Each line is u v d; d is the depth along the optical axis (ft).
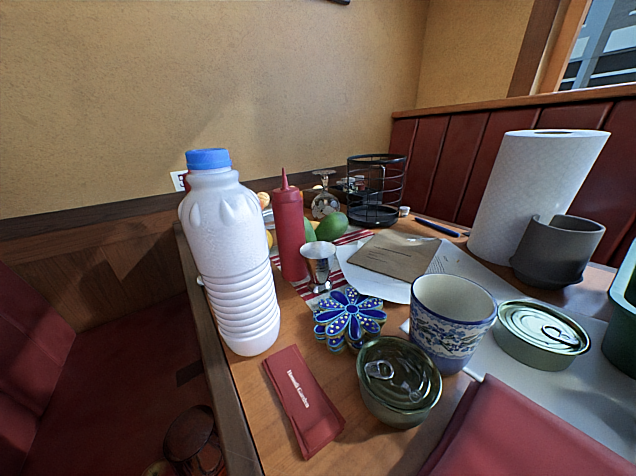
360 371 0.737
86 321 2.474
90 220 2.182
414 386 0.697
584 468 0.526
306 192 2.608
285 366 0.882
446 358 0.767
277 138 2.903
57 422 1.677
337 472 0.618
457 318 0.902
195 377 1.881
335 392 0.805
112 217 2.264
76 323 2.431
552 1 2.488
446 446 0.590
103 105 1.973
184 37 2.100
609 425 0.680
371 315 1.021
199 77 2.260
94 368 2.049
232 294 0.763
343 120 3.345
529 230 1.204
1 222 1.885
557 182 1.146
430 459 0.569
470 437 0.587
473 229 1.577
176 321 2.473
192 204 0.645
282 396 0.785
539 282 1.200
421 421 0.687
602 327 0.979
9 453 1.397
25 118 1.774
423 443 0.664
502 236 1.379
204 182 0.634
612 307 1.089
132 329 2.427
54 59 1.751
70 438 1.577
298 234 1.264
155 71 2.074
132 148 2.175
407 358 0.781
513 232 1.334
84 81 1.869
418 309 0.756
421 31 3.547
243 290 0.771
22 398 1.613
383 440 0.675
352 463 0.633
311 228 1.719
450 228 1.989
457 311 0.895
